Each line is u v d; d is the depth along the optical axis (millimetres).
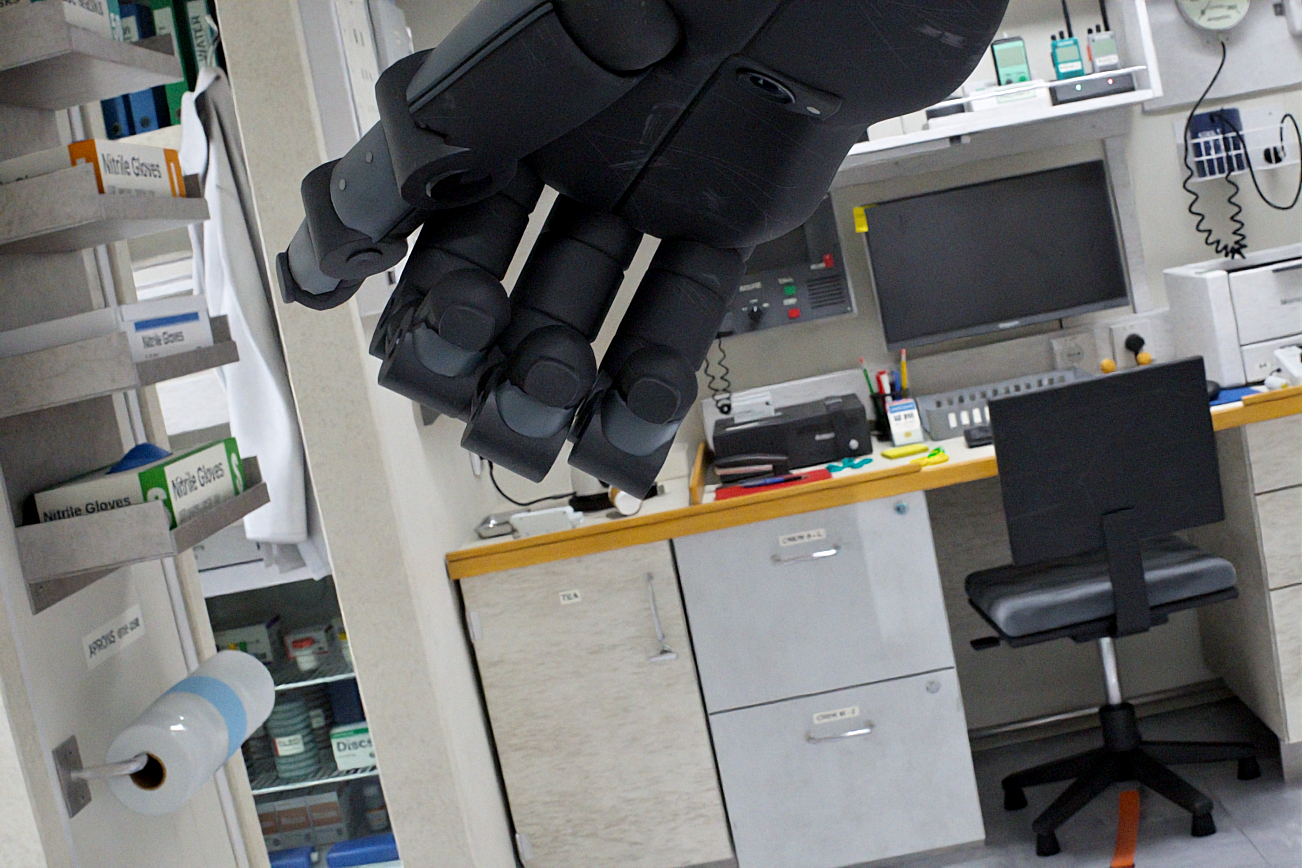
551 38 308
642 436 327
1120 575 3099
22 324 1563
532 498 3932
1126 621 3114
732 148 339
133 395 1816
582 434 332
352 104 2906
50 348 1450
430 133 327
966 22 295
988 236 3669
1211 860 3032
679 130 338
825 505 3212
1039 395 3049
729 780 3301
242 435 2993
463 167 330
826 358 3885
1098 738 3854
